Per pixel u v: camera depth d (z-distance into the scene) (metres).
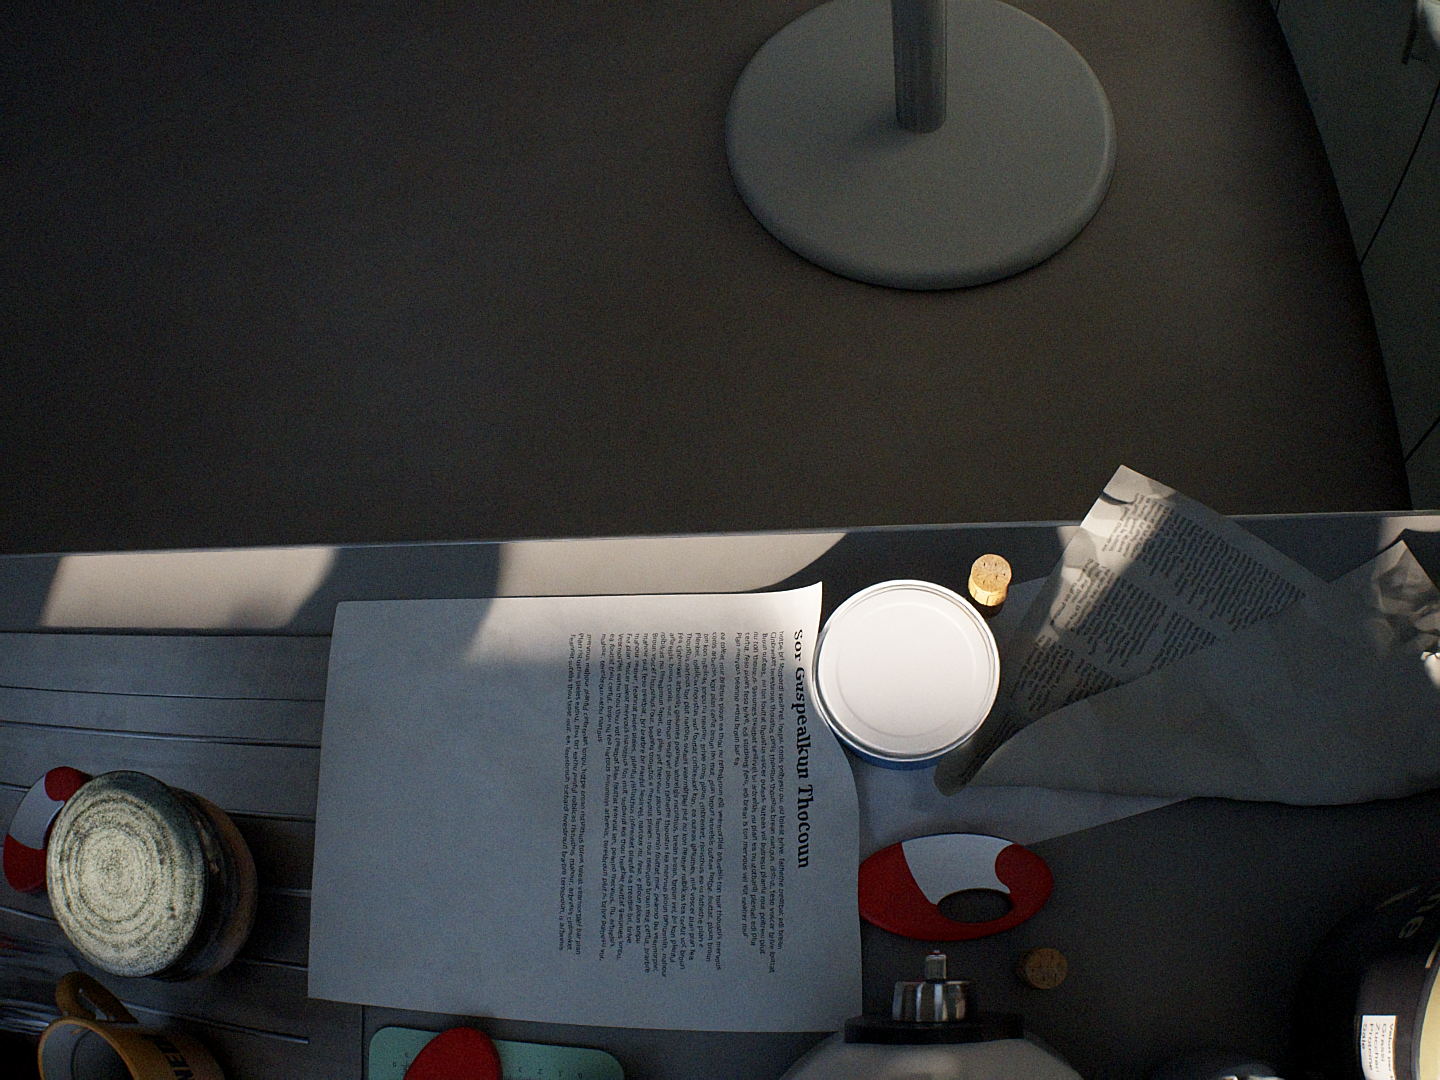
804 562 0.613
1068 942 0.532
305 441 1.746
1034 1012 0.523
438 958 0.571
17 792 0.632
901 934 0.537
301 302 1.835
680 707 0.597
